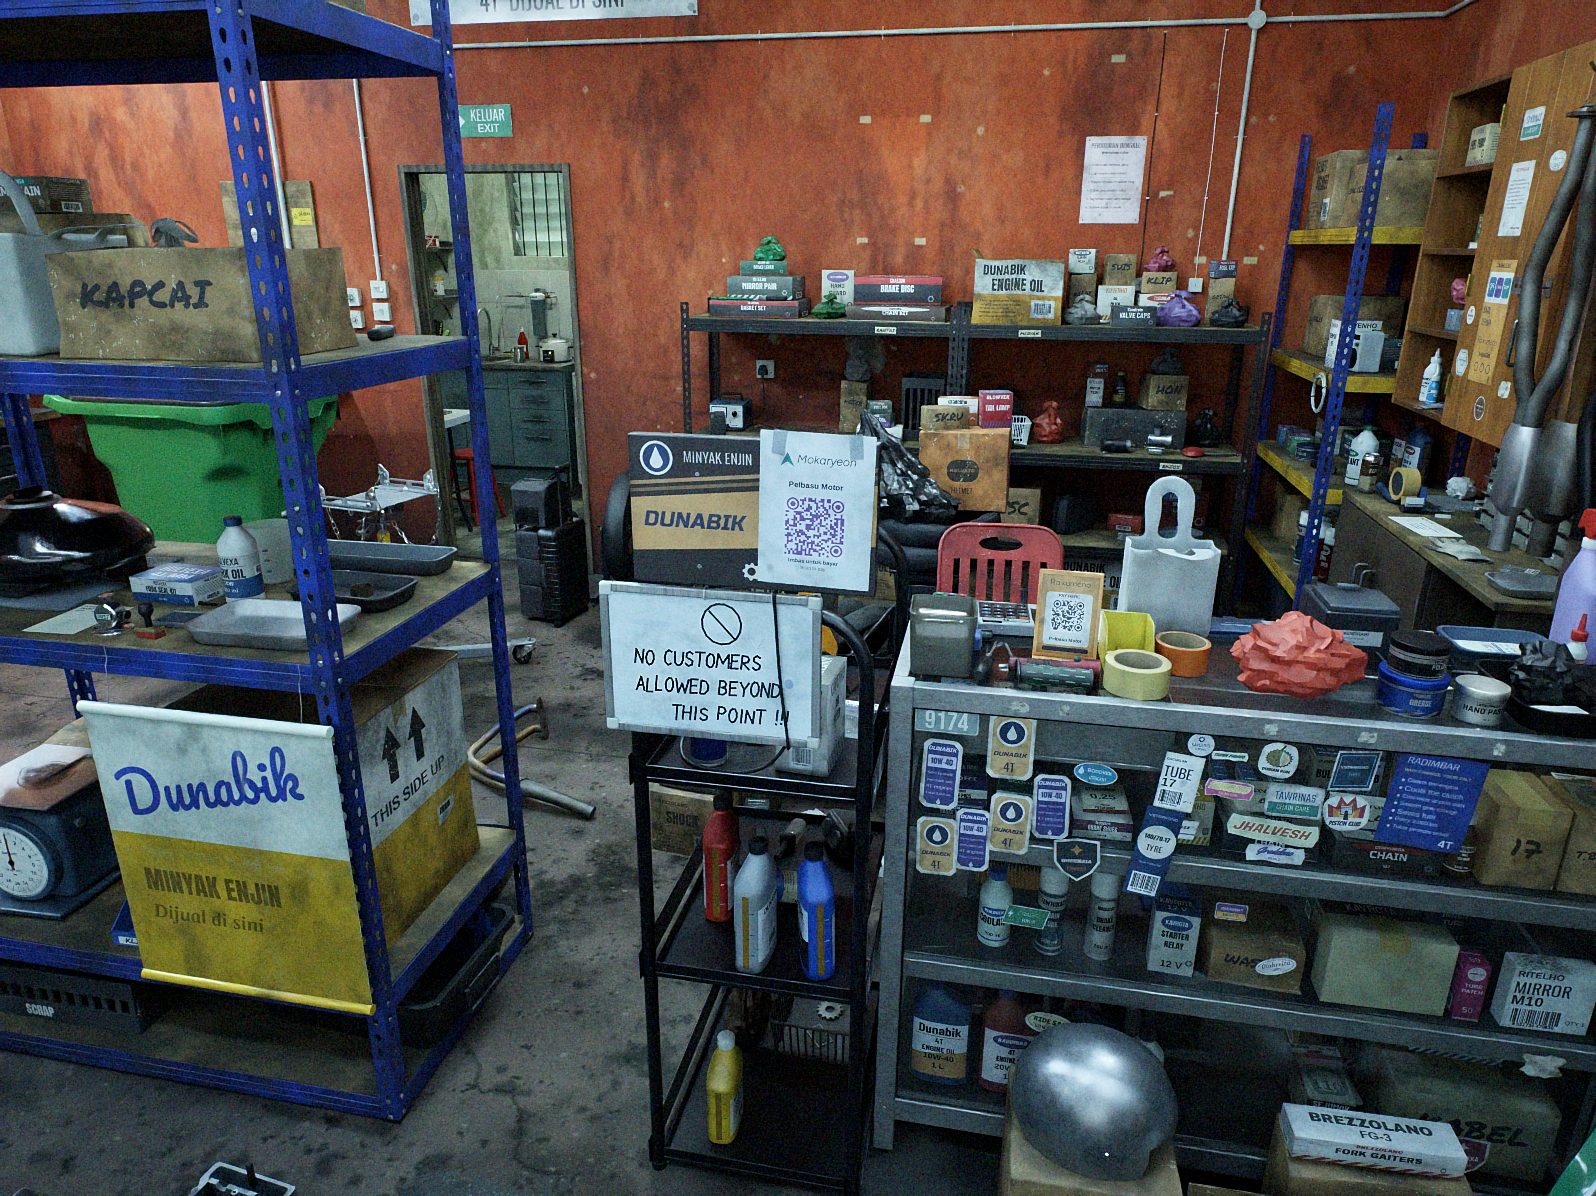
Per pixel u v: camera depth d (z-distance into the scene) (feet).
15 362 5.496
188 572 6.773
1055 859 5.670
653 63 15.198
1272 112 13.814
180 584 6.589
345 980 6.336
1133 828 5.863
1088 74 14.110
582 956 8.345
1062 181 14.591
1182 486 6.293
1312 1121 5.541
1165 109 14.056
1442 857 5.391
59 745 7.739
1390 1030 5.612
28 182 6.829
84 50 6.591
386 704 6.647
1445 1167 5.358
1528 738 4.952
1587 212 7.398
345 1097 6.774
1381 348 11.708
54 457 16.641
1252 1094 6.444
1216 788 5.353
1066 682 5.424
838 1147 6.456
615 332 16.596
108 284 5.393
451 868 7.598
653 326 16.440
